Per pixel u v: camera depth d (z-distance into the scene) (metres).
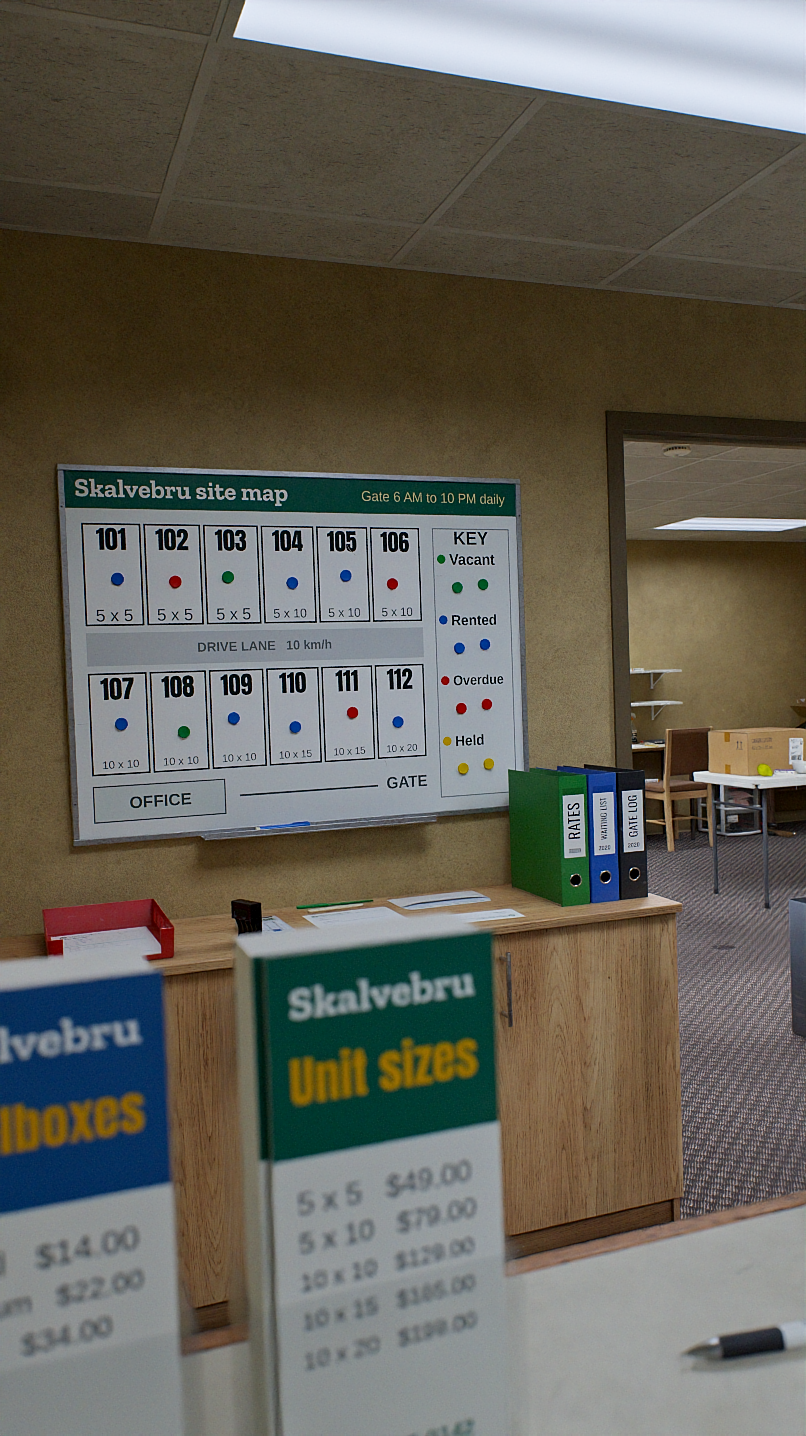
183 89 1.974
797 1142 3.149
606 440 3.082
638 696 9.043
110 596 2.615
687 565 9.184
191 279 2.681
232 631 2.717
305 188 2.386
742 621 9.383
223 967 2.286
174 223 2.544
